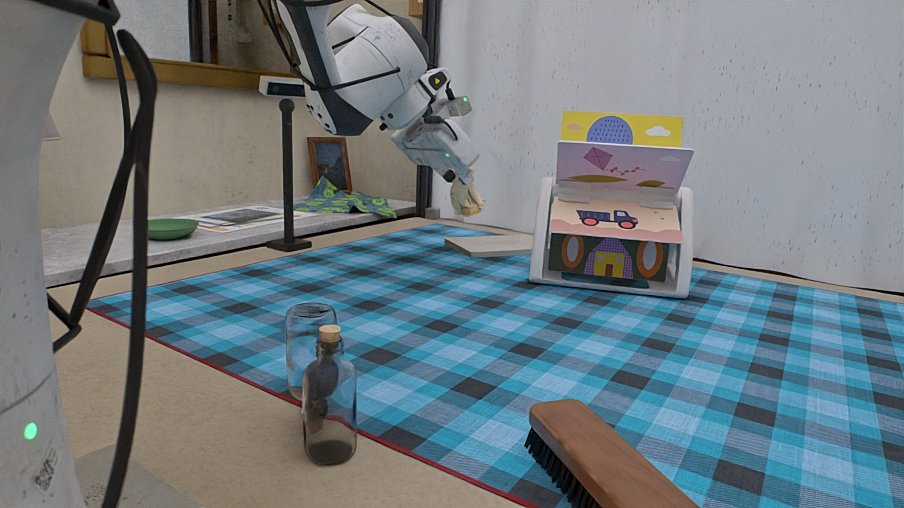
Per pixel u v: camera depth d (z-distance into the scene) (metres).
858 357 0.663
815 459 0.447
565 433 0.399
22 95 0.164
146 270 0.173
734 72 1.051
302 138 1.673
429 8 1.317
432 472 0.412
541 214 0.898
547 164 1.277
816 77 0.982
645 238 0.806
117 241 1.040
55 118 1.099
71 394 0.491
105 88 1.171
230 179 1.481
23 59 0.157
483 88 1.322
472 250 1.059
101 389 0.503
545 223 0.891
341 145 1.731
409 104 0.852
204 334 0.636
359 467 0.414
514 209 1.335
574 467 0.373
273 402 0.499
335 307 0.747
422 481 0.402
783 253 1.064
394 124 0.870
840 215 0.982
